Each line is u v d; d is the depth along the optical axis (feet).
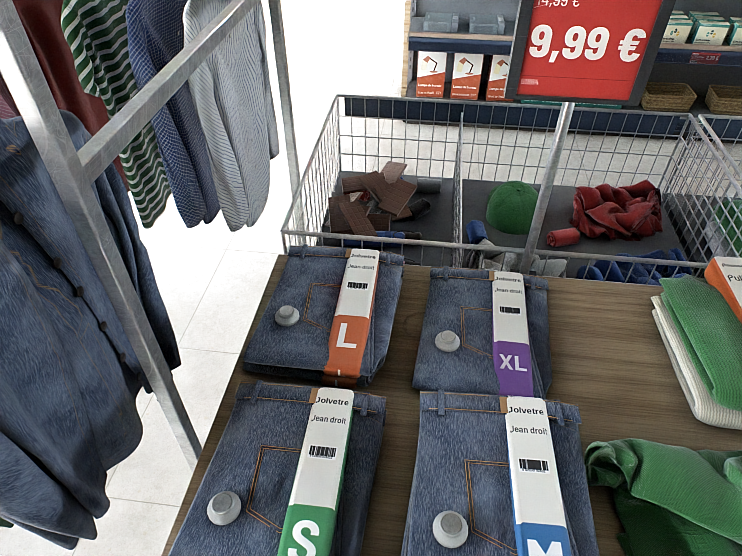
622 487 2.751
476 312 3.668
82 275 2.811
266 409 2.978
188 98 4.960
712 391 2.955
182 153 4.811
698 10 10.168
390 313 3.570
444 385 3.205
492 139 10.855
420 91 11.080
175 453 5.828
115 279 2.412
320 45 14.604
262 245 8.403
